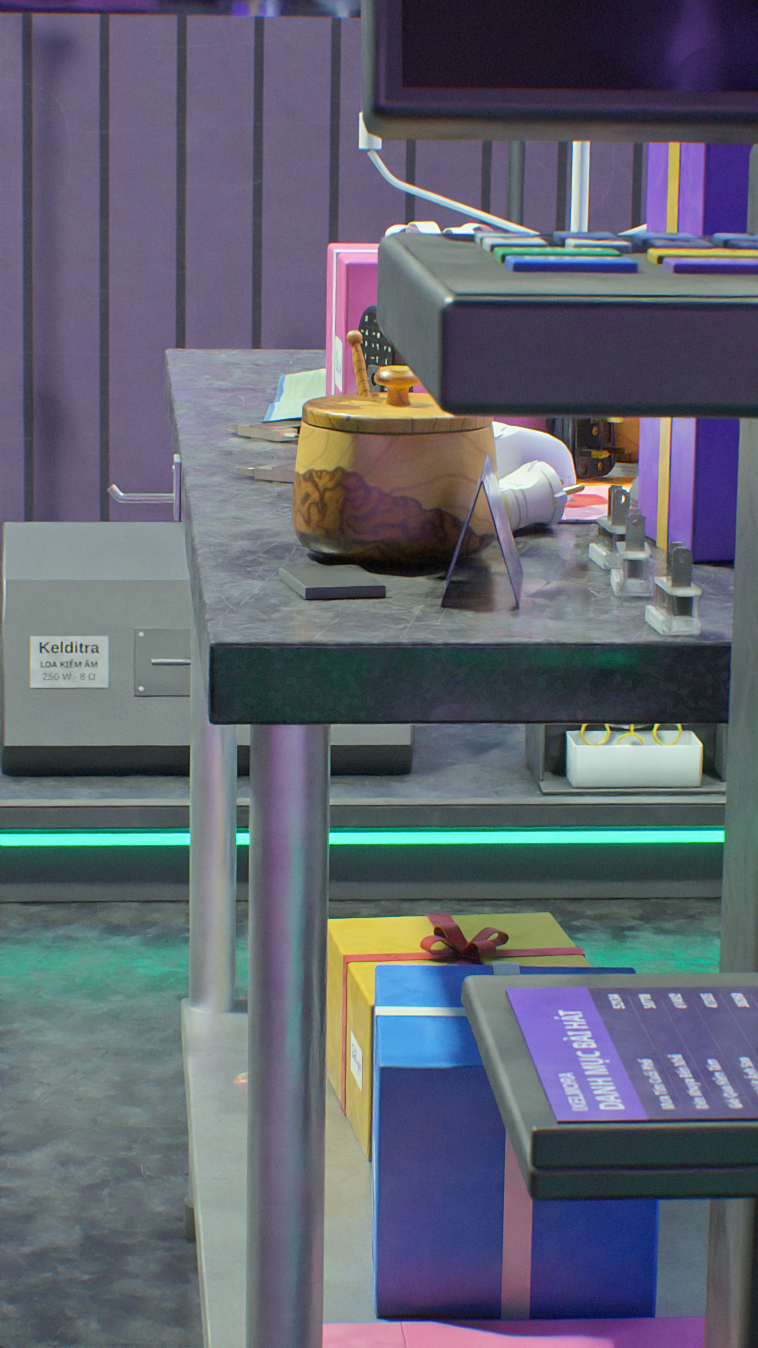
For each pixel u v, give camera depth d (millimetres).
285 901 1585
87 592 3899
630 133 1329
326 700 1544
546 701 1553
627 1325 2121
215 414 2311
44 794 3808
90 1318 2638
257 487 1990
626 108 1310
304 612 1606
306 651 1539
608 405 1086
